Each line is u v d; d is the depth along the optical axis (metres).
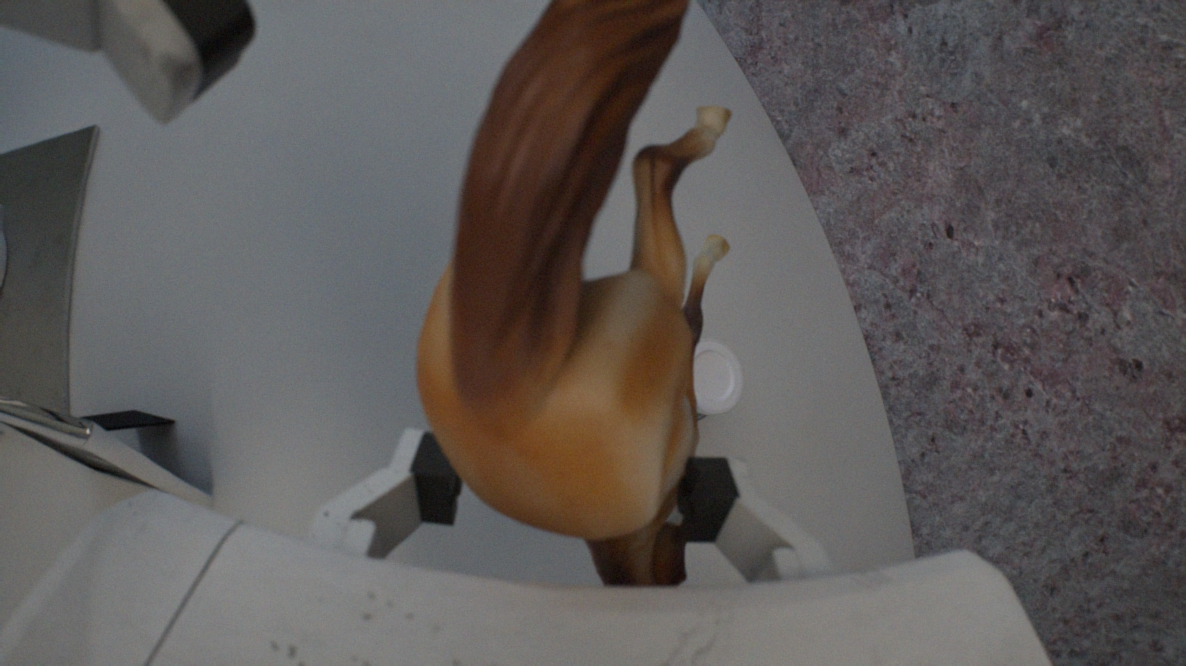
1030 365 0.386
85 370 0.256
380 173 0.424
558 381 0.071
